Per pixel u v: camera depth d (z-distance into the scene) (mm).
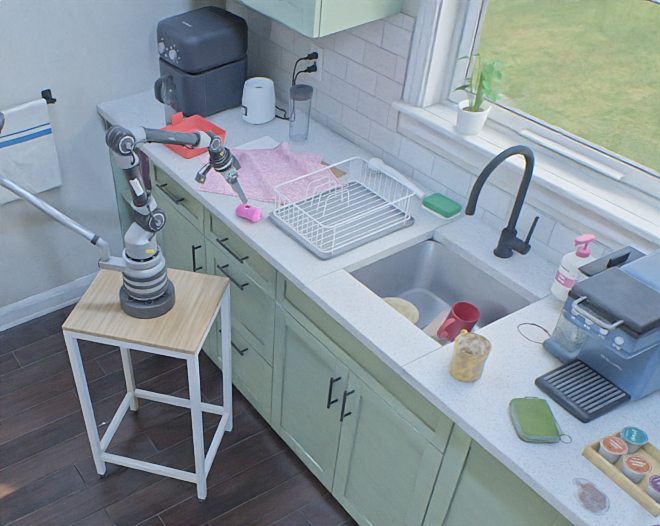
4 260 3196
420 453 1933
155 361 3182
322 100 2672
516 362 1782
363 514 2368
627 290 1492
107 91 2957
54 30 2708
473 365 1701
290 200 2352
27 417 2987
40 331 3372
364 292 2009
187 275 2347
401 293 2316
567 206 1940
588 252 1840
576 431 1620
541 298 1949
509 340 1839
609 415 1647
